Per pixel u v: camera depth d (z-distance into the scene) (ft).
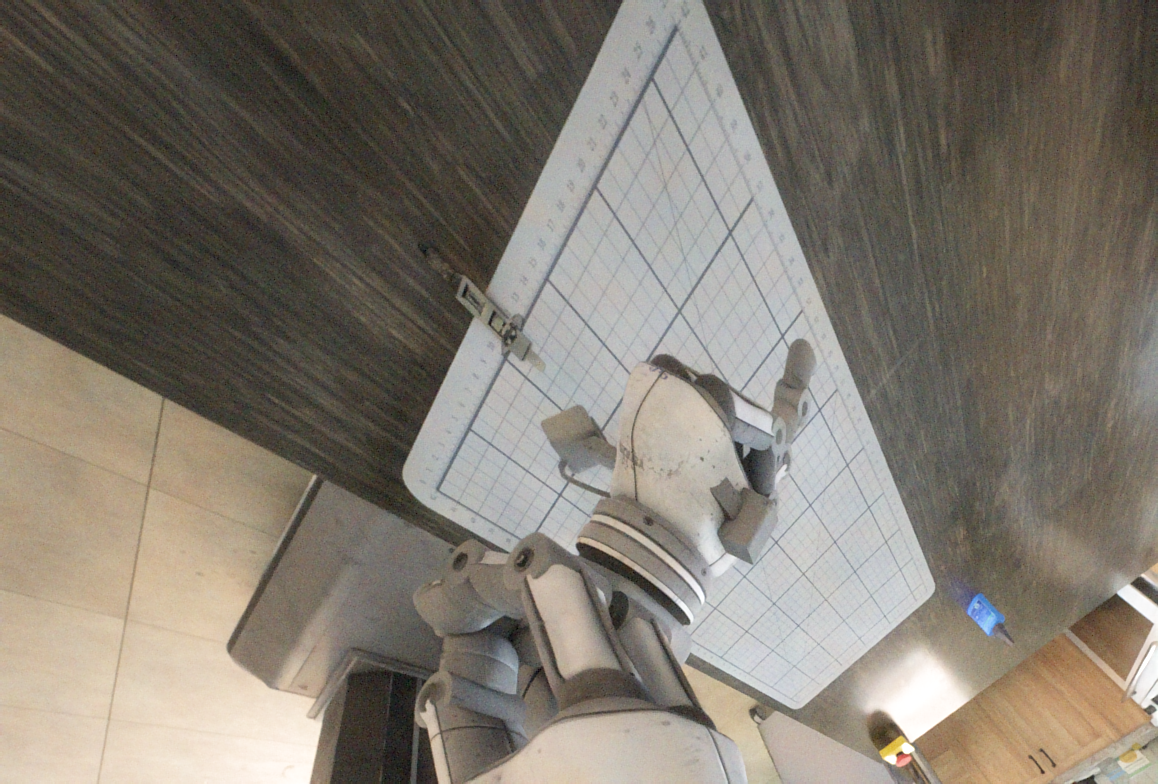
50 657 2.153
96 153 0.457
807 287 0.801
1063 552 1.979
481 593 0.343
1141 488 1.839
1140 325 1.191
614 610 0.370
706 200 0.663
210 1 0.425
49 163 0.451
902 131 0.700
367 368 0.653
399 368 0.667
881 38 0.618
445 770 0.335
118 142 0.457
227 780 3.083
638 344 0.761
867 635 1.806
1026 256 0.928
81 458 1.724
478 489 0.827
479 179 0.568
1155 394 1.429
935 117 0.704
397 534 1.811
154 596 2.142
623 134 0.584
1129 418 1.465
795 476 1.092
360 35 0.467
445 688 0.370
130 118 0.451
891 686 2.306
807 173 0.692
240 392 0.620
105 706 2.415
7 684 2.164
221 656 2.467
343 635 2.030
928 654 2.198
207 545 2.080
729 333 0.805
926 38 0.636
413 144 0.529
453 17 0.481
